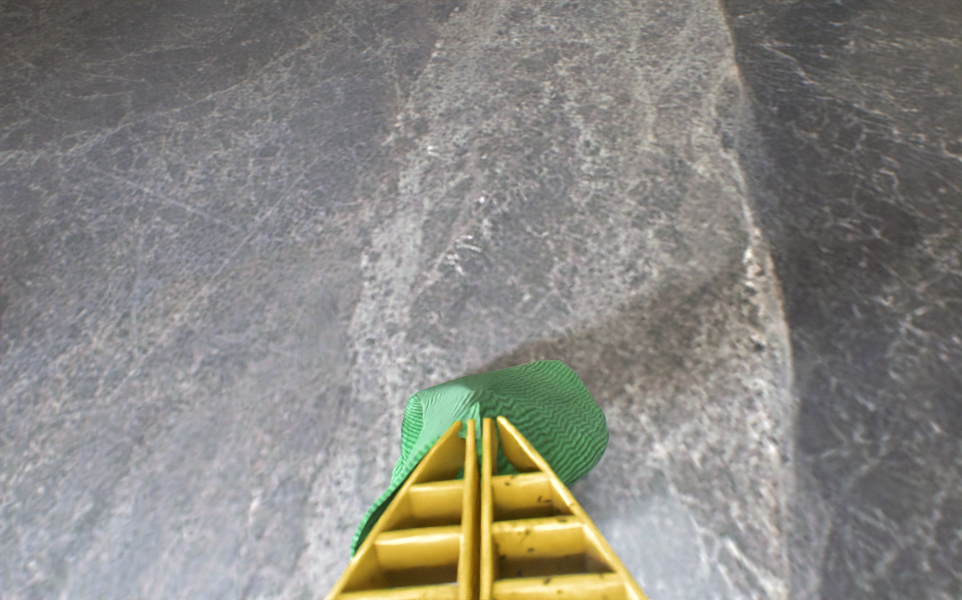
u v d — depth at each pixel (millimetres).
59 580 225
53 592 223
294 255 300
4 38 469
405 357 258
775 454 215
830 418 219
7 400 275
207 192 335
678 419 227
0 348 293
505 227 291
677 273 263
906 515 198
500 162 317
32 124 397
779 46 338
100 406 266
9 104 415
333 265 293
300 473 236
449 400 155
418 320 268
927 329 233
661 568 200
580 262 274
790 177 284
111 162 363
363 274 287
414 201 310
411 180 318
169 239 319
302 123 358
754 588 193
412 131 340
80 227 334
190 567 221
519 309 264
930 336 231
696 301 254
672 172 296
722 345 241
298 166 337
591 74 347
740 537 202
